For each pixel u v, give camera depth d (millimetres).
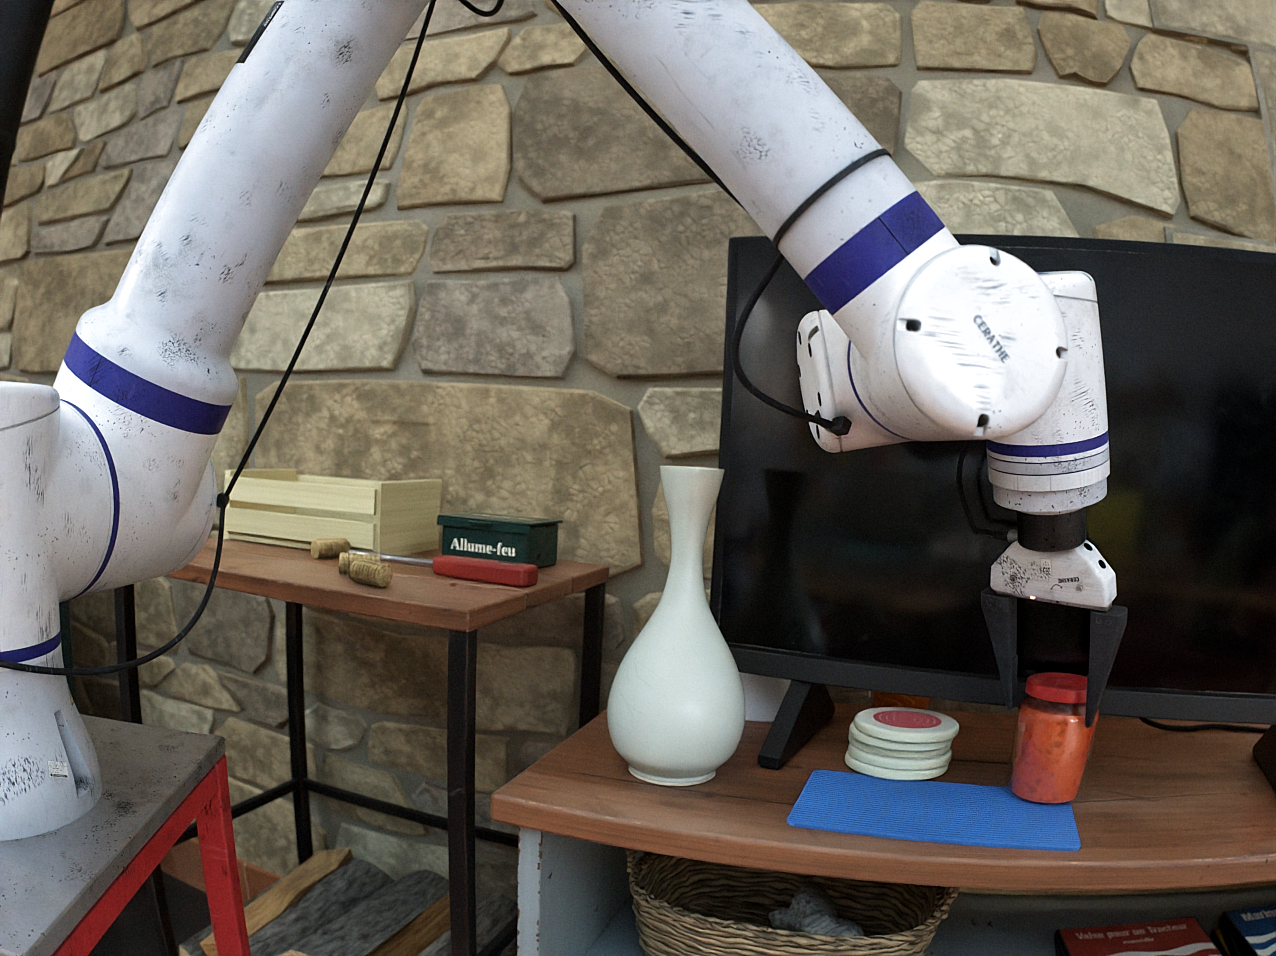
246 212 594
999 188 952
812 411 614
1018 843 577
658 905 749
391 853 1239
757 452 865
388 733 1230
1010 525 748
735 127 446
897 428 508
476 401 1172
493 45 1160
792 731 794
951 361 411
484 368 1168
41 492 465
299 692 1226
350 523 1000
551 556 1043
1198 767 701
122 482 567
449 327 1182
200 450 639
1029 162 942
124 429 575
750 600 868
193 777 585
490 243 1165
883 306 444
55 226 1507
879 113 998
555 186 1129
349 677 1246
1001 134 954
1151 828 577
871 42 998
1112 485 701
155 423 588
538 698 1144
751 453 868
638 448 1114
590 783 720
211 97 1355
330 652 1256
